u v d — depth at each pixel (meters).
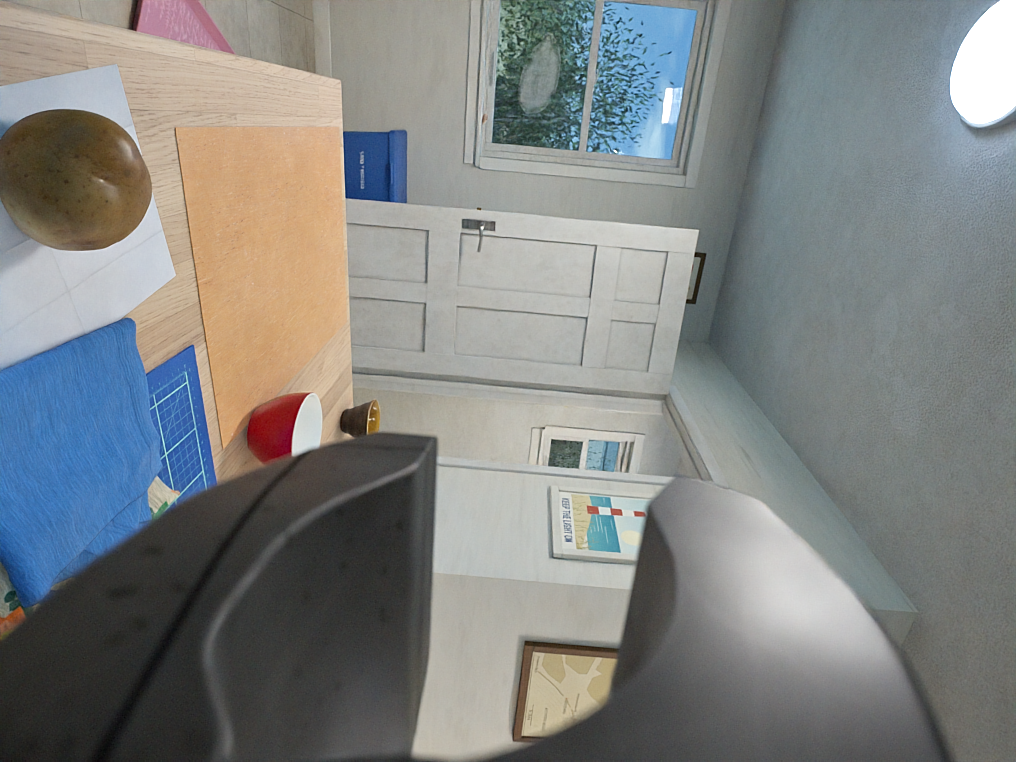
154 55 0.450
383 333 2.777
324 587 0.074
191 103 0.506
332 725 0.083
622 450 4.127
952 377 1.562
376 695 0.094
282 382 0.766
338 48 3.033
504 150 3.279
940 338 1.621
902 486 1.725
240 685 0.055
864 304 2.003
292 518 0.067
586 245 2.610
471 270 2.663
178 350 0.523
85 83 0.382
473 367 2.809
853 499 1.967
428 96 3.117
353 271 2.679
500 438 4.007
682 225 3.359
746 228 3.158
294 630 0.068
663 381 2.807
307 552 0.068
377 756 0.053
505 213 2.559
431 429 3.995
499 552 1.699
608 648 1.695
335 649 0.080
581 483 2.068
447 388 2.906
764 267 2.877
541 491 2.002
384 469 0.087
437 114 3.154
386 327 2.767
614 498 1.978
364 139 2.909
